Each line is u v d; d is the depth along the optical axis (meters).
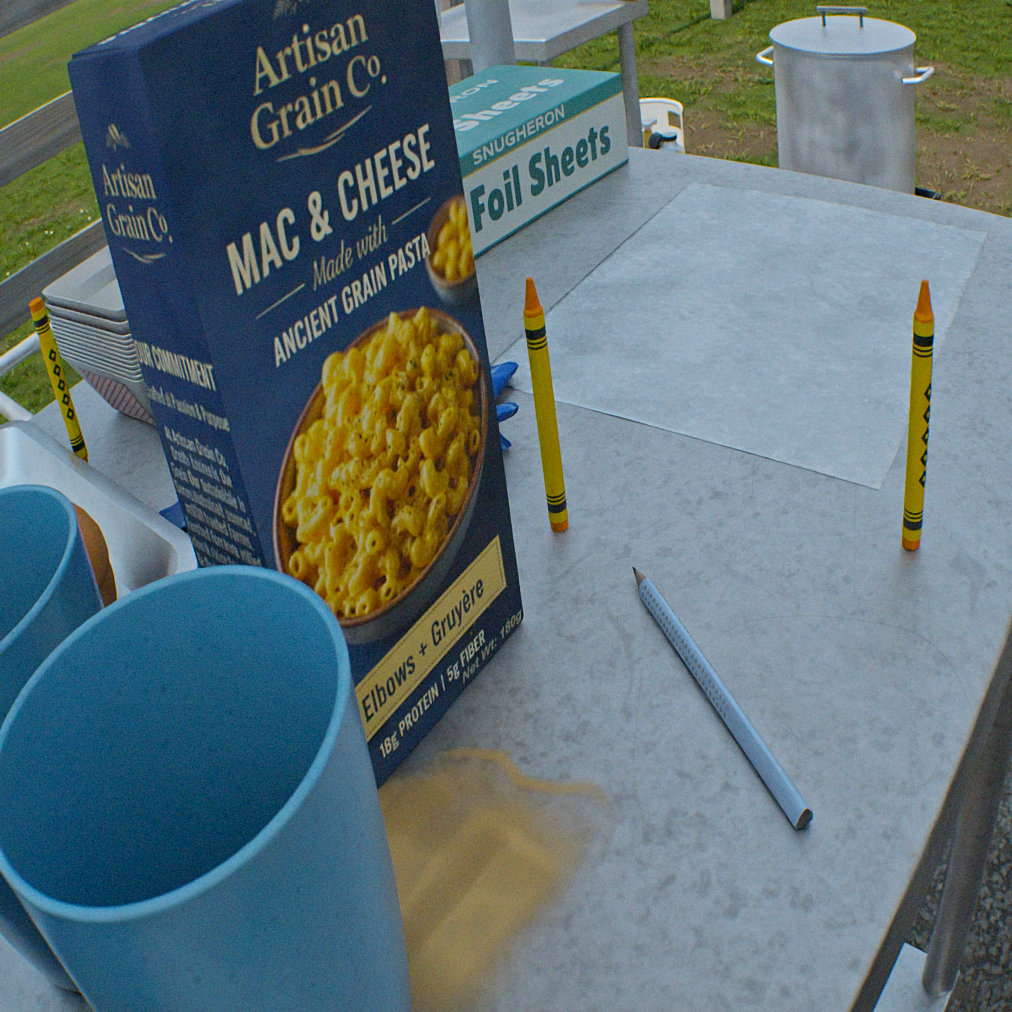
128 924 0.150
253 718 0.235
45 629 0.223
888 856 0.267
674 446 0.445
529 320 0.370
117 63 0.208
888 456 0.410
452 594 0.334
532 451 0.462
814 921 0.257
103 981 0.160
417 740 0.335
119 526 0.443
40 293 2.783
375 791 0.200
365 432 0.285
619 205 0.679
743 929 0.261
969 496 0.380
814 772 0.297
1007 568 0.344
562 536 0.410
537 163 0.671
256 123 0.232
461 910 0.283
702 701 0.329
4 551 0.277
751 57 4.652
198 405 0.251
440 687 0.340
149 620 0.219
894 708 0.308
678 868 0.281
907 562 0.359
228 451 0.251
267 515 0.261
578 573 0.391
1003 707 0.671
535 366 0.379
